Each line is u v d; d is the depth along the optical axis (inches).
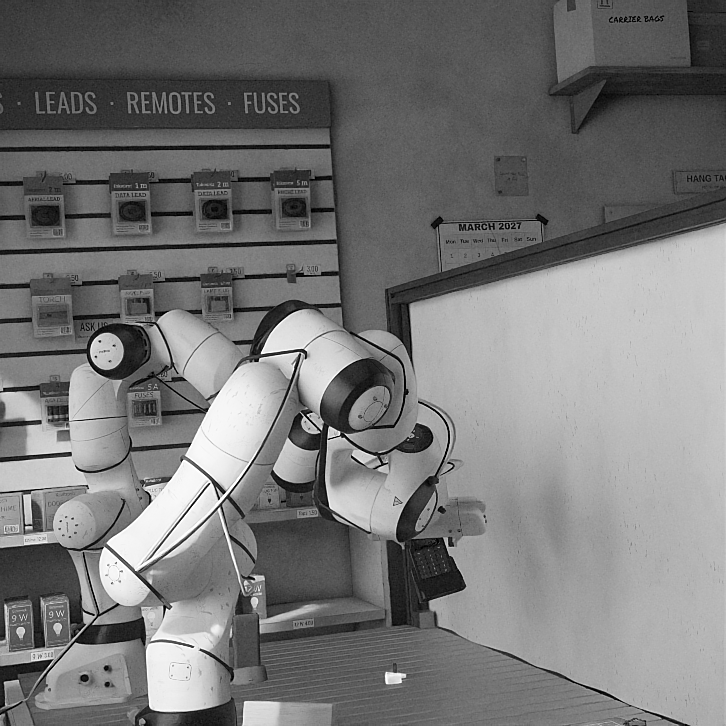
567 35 154.90
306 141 148.94
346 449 77.96
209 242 145.24
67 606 130.08
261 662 109.90
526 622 102.54
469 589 112.51
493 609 108.75
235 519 69.22
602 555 90.29
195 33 146.85
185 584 69.14
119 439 101.09
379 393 67.72
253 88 146.36
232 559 72.06
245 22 148.57
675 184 163.52
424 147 154.29
